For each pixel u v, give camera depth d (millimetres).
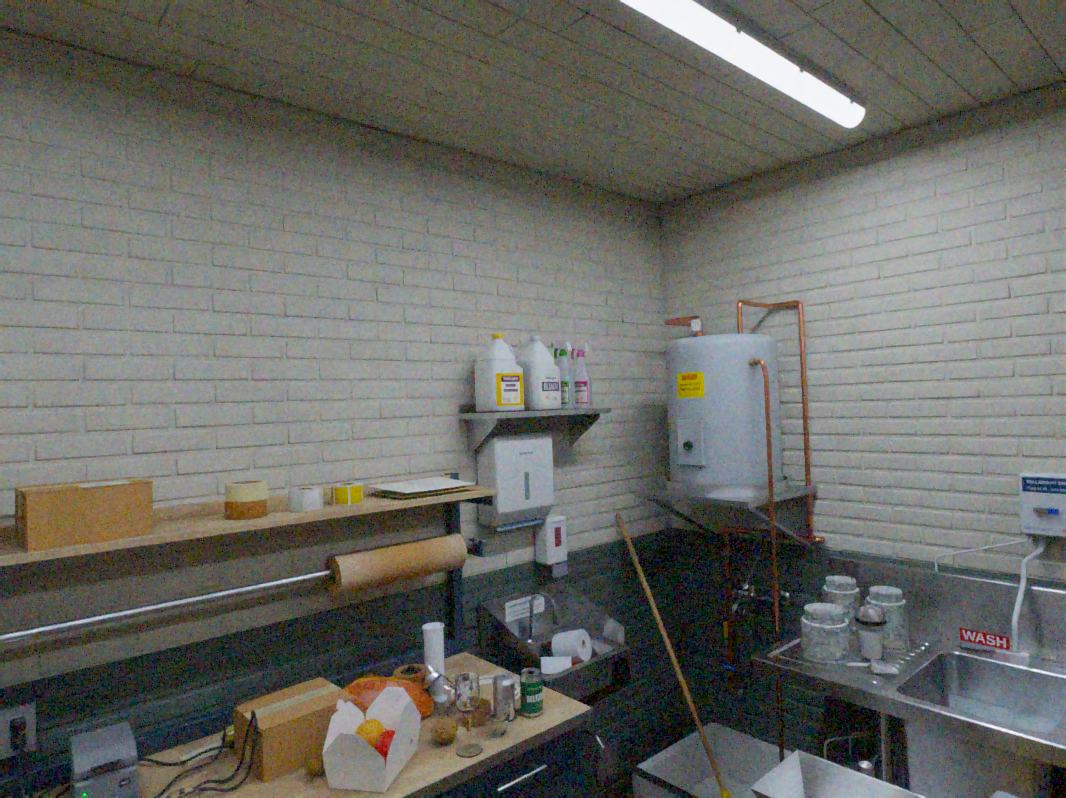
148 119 1889
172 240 1919
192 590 1914
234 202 2037
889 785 888
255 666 2021
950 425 2435
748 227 3048
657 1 1555
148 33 1725
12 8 1598
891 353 2587
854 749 2710
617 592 3096
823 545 2798
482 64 1946
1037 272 2234
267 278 2090
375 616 2289
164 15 1653
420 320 2452
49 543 1485
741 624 3099
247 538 2024
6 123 1674
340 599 2207
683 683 2864
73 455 1740
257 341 2062
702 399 2649
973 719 1813
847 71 2064
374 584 2056
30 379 1687
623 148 2631
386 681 1919
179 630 1887
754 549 3038
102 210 1805
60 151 1749
